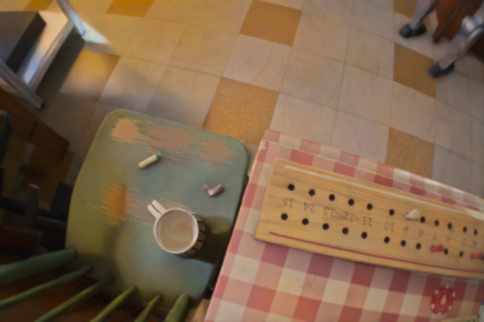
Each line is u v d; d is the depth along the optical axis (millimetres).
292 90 1196
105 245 611
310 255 321
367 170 348
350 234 302
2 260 768
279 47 1254
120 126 683
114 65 1247
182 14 1316
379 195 313
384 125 1155
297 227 306
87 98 1206
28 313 530
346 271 314
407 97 1189
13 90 1079
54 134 1034
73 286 928
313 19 1300
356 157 374
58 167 1125
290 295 309
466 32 897
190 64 1236
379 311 299
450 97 1193
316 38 1269
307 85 1202
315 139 1140
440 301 294
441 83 1213
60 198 1019
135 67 1240
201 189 642
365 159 374
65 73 1247
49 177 1114
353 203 313
